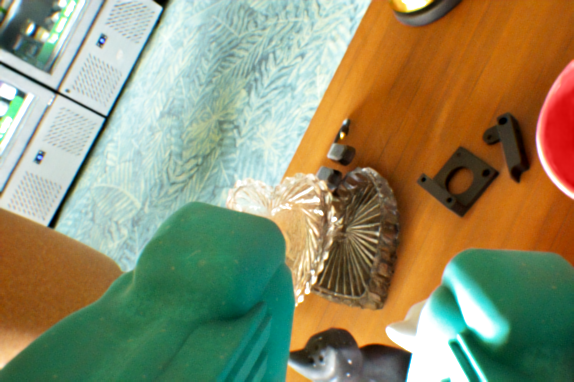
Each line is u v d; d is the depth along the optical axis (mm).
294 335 491
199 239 64
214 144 2577
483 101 448
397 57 540
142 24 3556
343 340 325
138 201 2894
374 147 513
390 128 508
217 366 55
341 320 460
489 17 479
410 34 540
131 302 64
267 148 2261
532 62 430
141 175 2992
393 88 527
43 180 3434
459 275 67
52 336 59
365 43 584
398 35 552
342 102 572
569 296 62
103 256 2180
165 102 3148
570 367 60
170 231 65
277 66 2456
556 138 295
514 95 430
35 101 3347
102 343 58
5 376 54
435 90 488
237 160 2384
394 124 507
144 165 3015
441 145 459
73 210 3468
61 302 1846
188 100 2951
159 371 53
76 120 3462
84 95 3456
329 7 2347
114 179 3221
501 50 456
